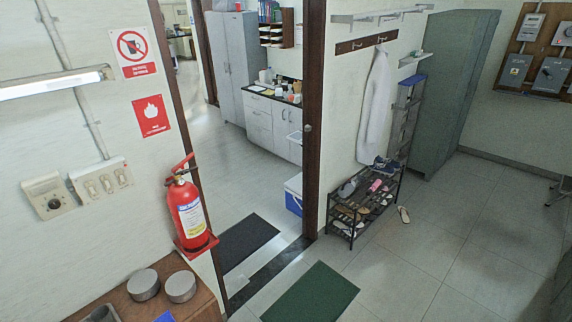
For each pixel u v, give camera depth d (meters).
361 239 2.625
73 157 0.977
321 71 1.800
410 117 3.154
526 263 2.352
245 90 3.786
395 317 1.999
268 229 2.760
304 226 2.632
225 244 2.613
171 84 1.132
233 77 4.220
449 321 1.965
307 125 2.054
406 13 2.359
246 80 4.021
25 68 0.813
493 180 3.352
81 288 1.162
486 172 3.498
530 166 3.430
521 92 3.206
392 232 2.689
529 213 2.859
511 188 3.213
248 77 3.966
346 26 1.831
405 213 2.888
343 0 1.719
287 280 2.277
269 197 3.193
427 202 3.046
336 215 2.498
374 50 2.193
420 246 2.536
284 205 3.068
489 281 2.220
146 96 1.082
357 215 2.470
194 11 4.995
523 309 2.023
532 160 3.401
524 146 3.403
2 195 0.875
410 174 3.506
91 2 0.867
